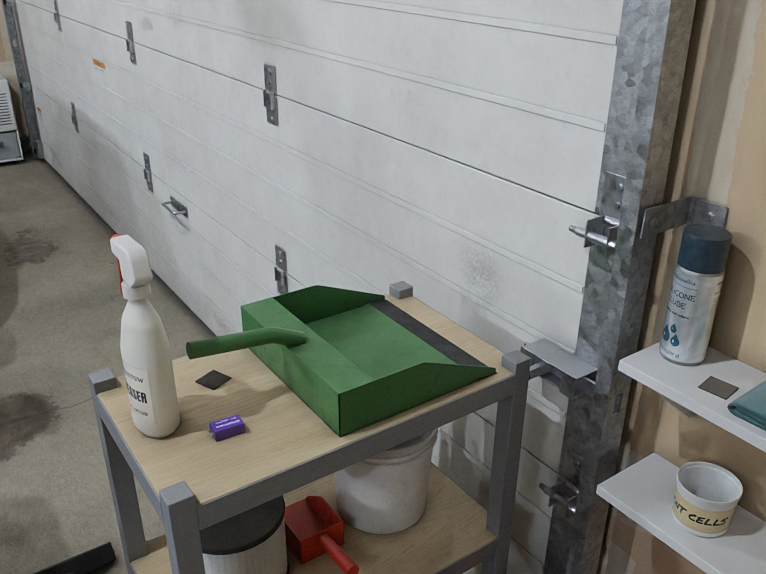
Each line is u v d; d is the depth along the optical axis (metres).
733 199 1.052
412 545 1.357
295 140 2.001
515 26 1.243
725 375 1.070
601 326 1.251
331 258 1.999
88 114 3.832
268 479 0.986
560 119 1.212
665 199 1.146
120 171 3.567
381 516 1.356
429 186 1.556
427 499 1.467
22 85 5.017
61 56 4.019
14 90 5.195
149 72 2.861
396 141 1.614
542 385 1.417
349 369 1.087
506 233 1.394
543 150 1.264
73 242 3.873
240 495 0.968
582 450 1.366
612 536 1.430
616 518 1.409
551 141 1.244
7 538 1.999
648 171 1.031
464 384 1.181
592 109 1.156
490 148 1.372
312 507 1.440
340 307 1.392
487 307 1.493
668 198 1.141
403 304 1.438
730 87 1.014
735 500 1.072
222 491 0.959
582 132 1.184
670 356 1.097
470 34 1.341
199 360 1.248
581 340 1.299
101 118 3.633
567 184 1.238
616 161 1.141
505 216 1.384
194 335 3.007
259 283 2.462
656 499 1.182
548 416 1.425
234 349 1.084
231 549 1.138
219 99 2.360
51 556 1.945
